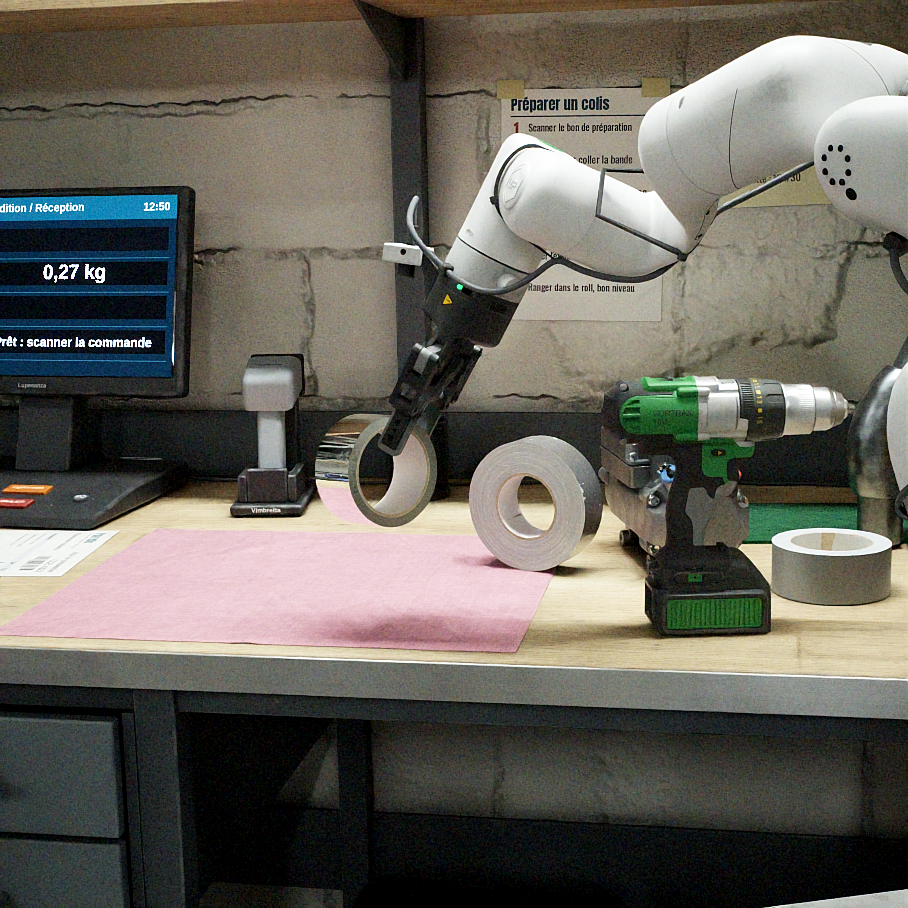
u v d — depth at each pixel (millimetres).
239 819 1780
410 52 2018
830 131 987
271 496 1936
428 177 2092
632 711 1387
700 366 2071
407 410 1370
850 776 2132
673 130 1142
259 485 1934
